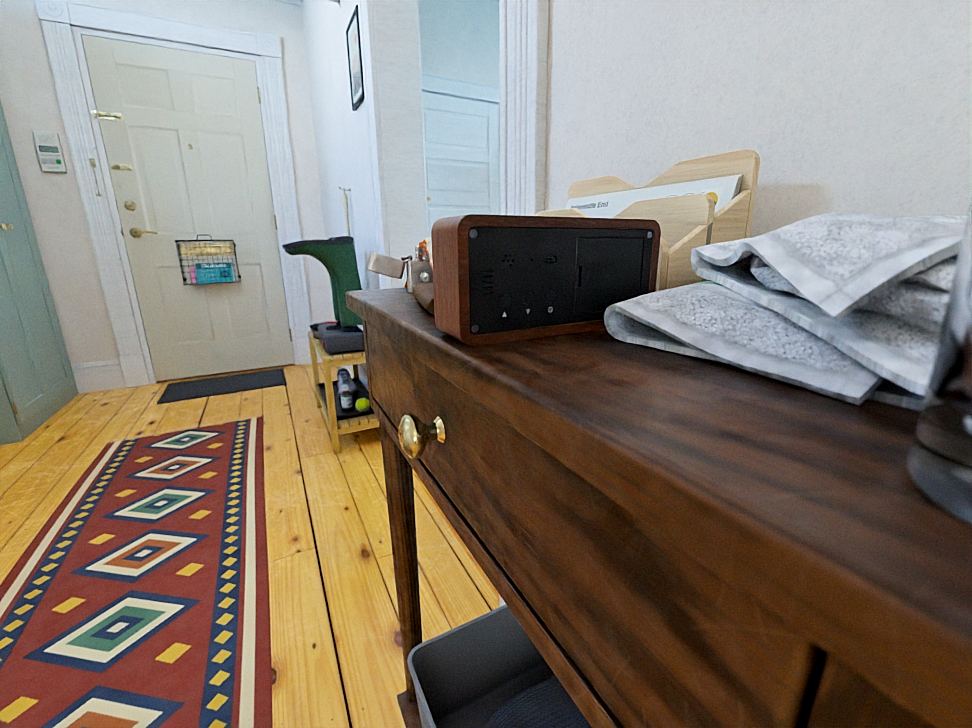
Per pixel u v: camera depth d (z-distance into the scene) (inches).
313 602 42.36
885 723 3.30
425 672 23.35
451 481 11.85
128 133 96.92
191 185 104.74
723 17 16.22
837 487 3.81
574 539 6.85
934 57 11.38
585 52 22.89
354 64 65.59
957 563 2.88
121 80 94.45
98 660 35.96
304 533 52.59
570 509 6.84
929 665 2.55
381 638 38.45
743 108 16.06
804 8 13.87
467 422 10.23
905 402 5.61
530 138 26.92
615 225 10.29
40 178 91.46
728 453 4.46
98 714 31.73
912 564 2.88
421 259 19.00
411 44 58.02
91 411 91.54
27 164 89.99
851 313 6.59
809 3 13.72
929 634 2.54
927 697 2.58
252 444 75.77
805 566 3.14
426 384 12.69
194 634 38.56
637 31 19.77
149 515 55.79
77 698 32.85
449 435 11.49
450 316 9.26
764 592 3.46
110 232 98.78
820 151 14.06
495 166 142.61
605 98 22.09
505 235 8.93
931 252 5.42
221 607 41.50
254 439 77.73
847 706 3.53
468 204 141.07
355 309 18.23
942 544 3.07
